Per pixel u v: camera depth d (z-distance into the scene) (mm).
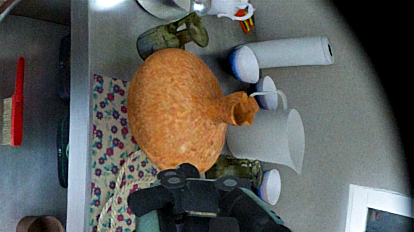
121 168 490
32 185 1092
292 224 662
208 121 384
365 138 438
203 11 433
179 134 390
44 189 1113
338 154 517
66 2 1010
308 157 598
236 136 578
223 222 141
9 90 993
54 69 1043
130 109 410
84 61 447
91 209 483
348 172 498
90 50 436
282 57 484
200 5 446
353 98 443
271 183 669
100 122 462
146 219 216
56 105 1073
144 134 400
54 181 1124
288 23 546
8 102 1000
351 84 437
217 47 560
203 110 378
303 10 487
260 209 168
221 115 361
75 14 451
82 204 487
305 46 419
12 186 1062
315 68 519
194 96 376
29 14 1129
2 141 1018
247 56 549
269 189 675
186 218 234
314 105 552
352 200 535
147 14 468
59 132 1066
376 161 420
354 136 466
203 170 445
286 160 497
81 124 472
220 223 141
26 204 1095
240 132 566
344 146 497
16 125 965
